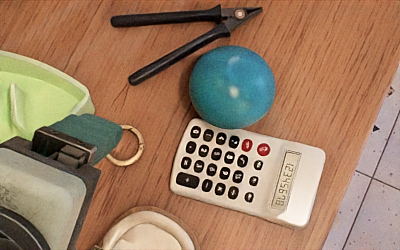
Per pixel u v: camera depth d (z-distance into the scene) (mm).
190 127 584
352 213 1353
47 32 616
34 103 591
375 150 1380
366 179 1367
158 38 613
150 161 588
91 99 601
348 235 1343
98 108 599
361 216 1351
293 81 602
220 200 564
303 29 613
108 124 441
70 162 362
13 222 311
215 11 605
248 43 611
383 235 1342
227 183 567
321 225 574
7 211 323
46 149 374
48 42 614
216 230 574
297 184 556
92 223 577
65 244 347
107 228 576
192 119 587
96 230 576
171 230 555
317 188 563
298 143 566
